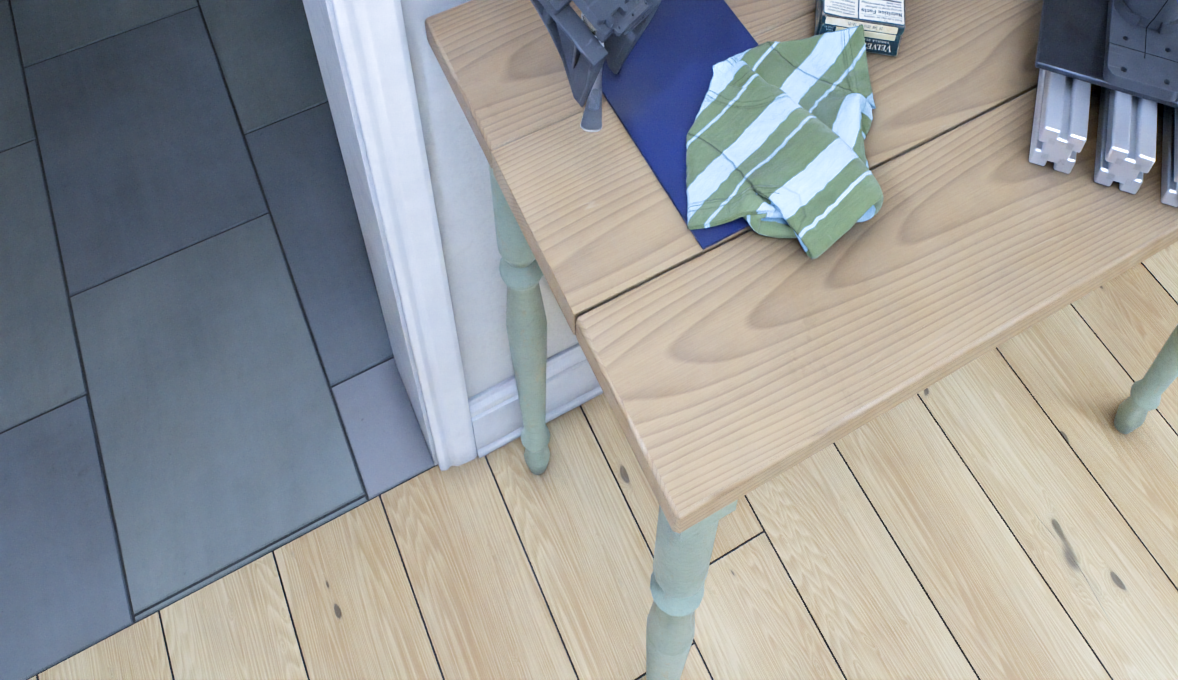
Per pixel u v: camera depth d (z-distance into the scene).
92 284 1.816
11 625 1.496
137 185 1.936
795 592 1.540
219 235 1.877
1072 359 1.764
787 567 1.560
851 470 1.648
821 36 0.980
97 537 1.569
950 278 0.853
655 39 0.995
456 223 1.272
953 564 1.567
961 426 1.692
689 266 0.856
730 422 0.779
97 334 1.761
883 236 0.875
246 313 1.788
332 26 0.984
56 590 1.524
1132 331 1.797
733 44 0.993
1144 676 1.482
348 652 1.483
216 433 1.665
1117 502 1.625
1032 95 0.967
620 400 0.789
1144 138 0.883
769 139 0.896
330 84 1.189
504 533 1.582
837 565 1.563
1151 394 1.598
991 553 1.577
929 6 1.030
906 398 0.817
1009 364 1.758
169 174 1.952
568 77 0.898
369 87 1.040
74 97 2.054
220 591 1.527
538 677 1.469
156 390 1.705
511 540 1.576
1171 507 1.622
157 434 1.662
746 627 1.511
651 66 0.975
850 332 0.824
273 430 1.669
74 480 1.618
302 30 2.166
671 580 0.977
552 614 1.517
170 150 1.984
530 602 1.526
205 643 1.486
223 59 2.117
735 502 0.880
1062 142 0.893
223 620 1.504
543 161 0.914
